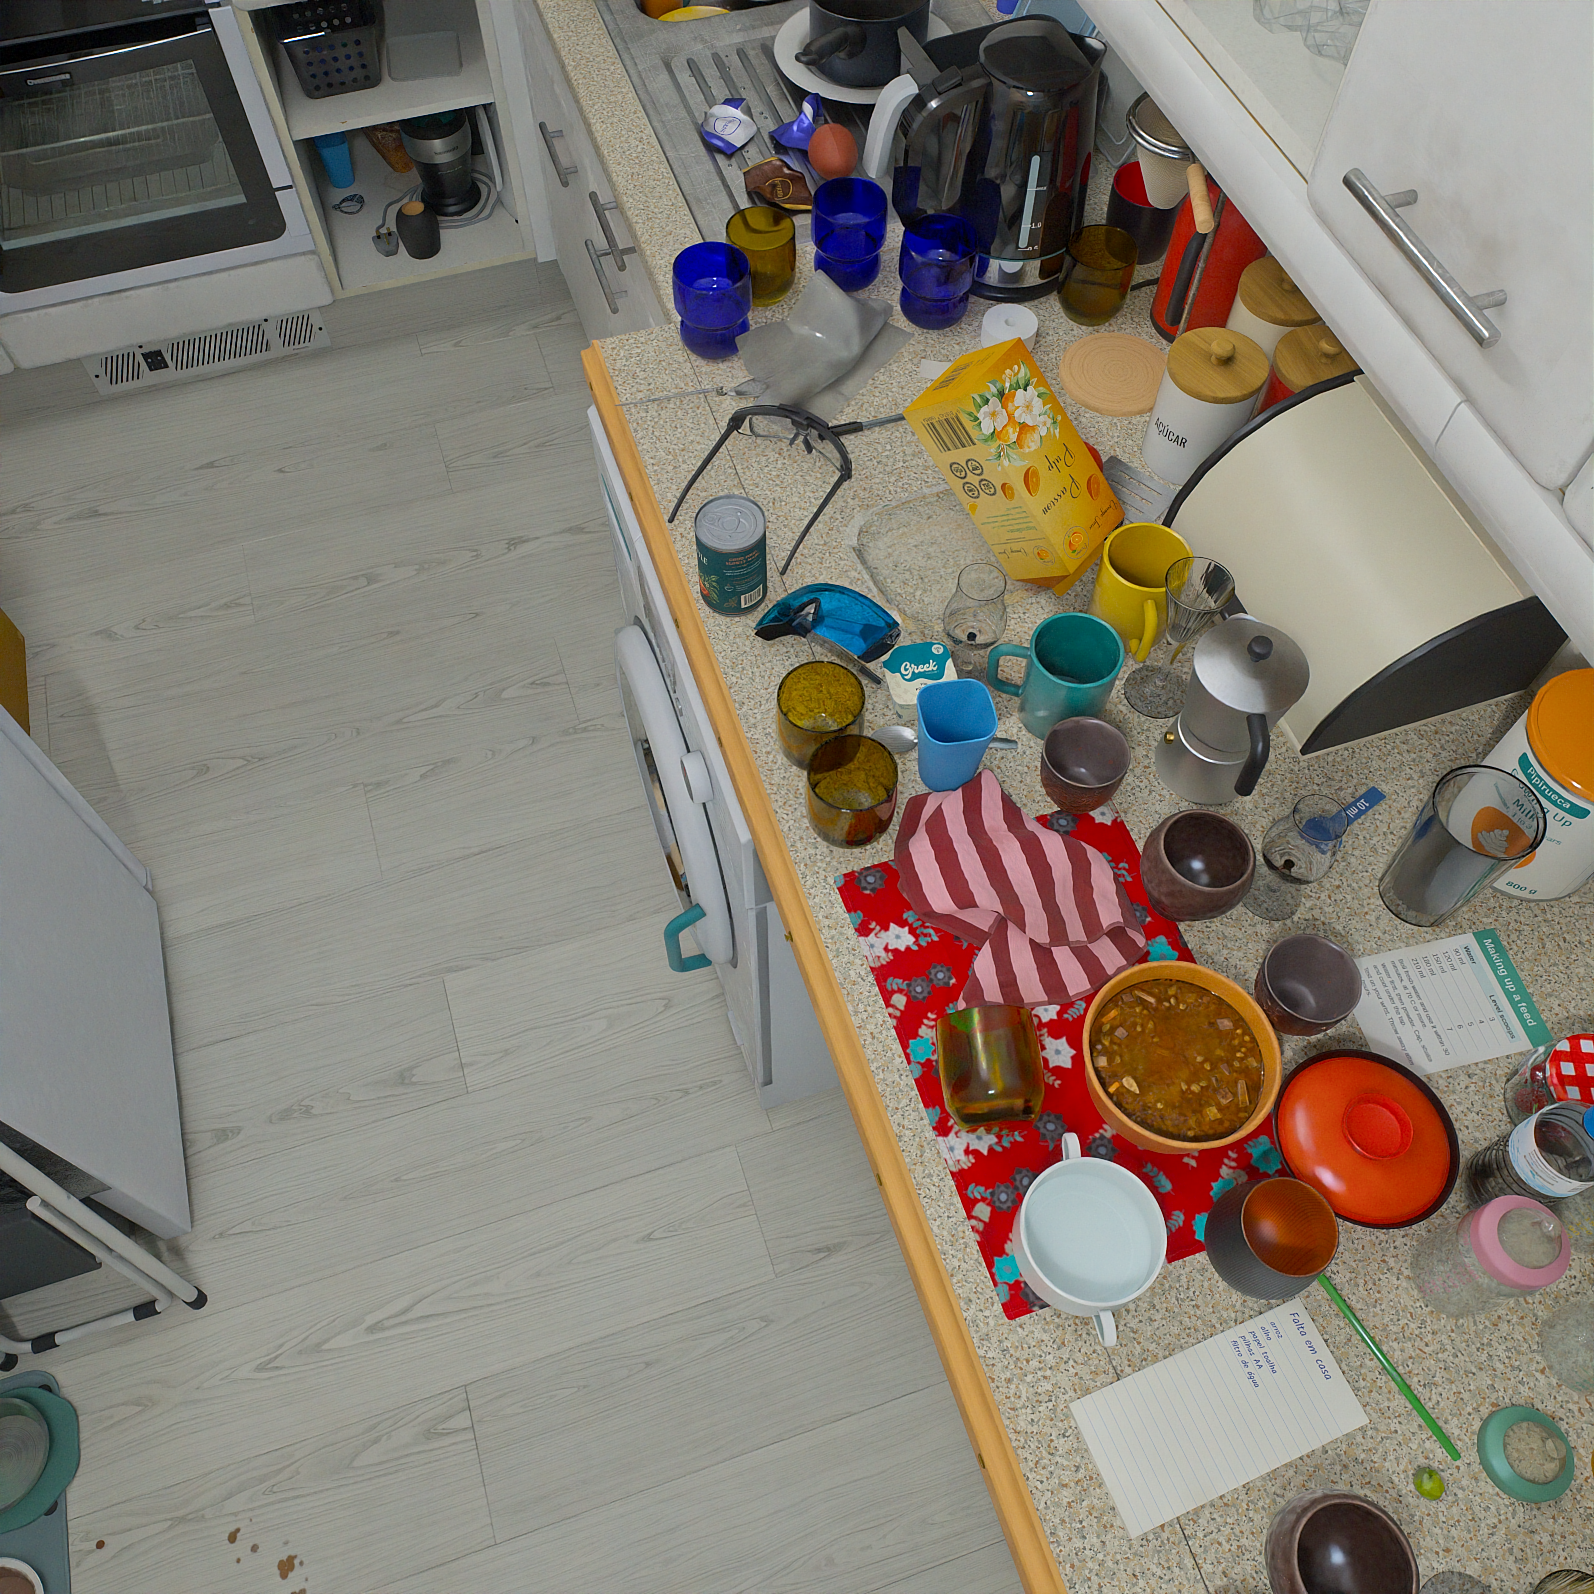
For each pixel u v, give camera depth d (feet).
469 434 8.837
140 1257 5.556
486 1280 6.169
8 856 5.348
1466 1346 3.238
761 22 6.006
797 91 5.782
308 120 7.923
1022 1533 3.069
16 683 7.672
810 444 4.642
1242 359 4.339
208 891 7.166
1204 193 3.828
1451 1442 3.134
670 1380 5.955
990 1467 3.137
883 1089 3.560
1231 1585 2.990
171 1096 6.415
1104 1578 2.998
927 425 4.095
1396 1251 3.349
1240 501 4.184
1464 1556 3.018
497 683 7.839
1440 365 2.819
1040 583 4.312
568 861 7.253
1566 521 2.635
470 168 8.985
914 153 4.618
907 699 3.979
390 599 8.151
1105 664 4.024
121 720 7.714
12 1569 5.498
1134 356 4.907
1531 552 2.719
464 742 7.635
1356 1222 3.207
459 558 8.310
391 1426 5.864
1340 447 4.039
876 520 4.550
